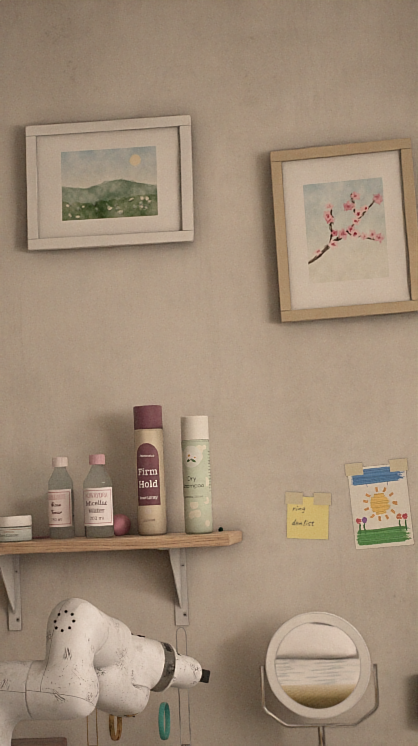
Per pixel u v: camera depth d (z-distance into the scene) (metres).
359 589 2.419
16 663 1.841
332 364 2.459
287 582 2.440
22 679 1.813
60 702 1.791
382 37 2.492
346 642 2.314
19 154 2.585
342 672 2.311
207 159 2.526
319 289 2.451
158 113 2.548
